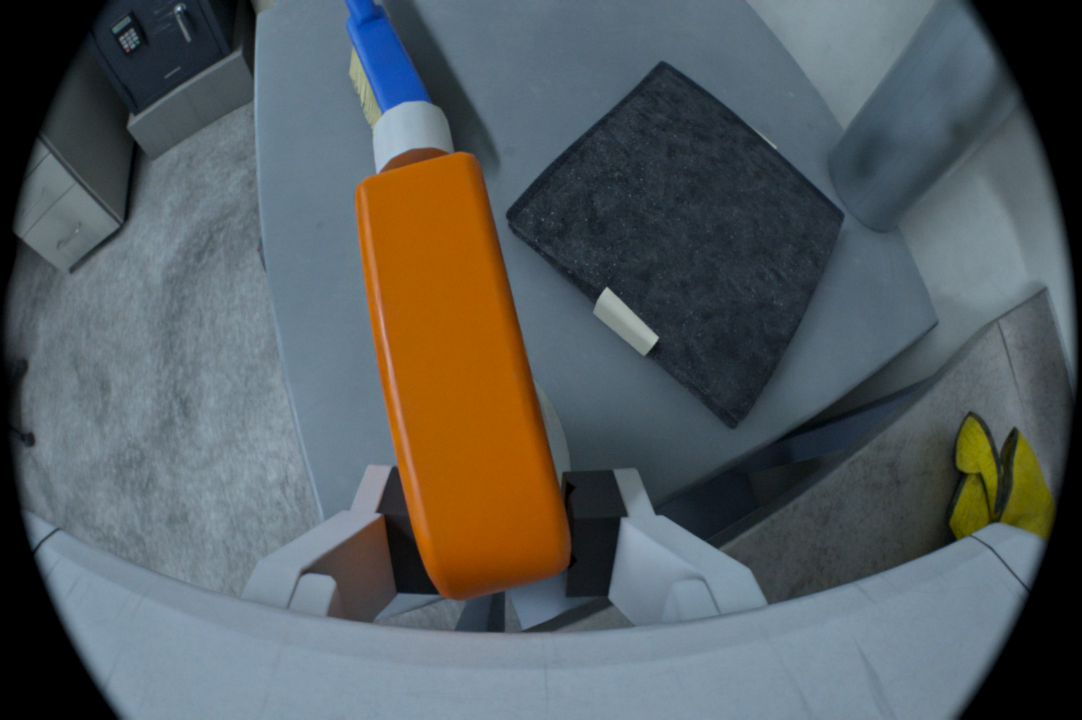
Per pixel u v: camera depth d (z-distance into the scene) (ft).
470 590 0.224
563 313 1.125
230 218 4.178
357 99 1.265
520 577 0.228
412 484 0.218
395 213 0.243
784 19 1.606
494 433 0.225
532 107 1.281
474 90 1.288
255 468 3.590
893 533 0.864
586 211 1.088
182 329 3.846
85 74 2.904
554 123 1.269
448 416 0.225
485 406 0.227
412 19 1.371
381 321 0.232
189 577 3.251
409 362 0.228
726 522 3.093
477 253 0.242
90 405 3.531
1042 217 0.773
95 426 3.483
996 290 1.064
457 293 0.237
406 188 0.247
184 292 3.944
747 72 1.402
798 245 1.104
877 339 1.171
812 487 0.891
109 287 3.892
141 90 3.478
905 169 1.004
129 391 3.630
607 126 1.156
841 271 1.217
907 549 0.854
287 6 1.397
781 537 0.857
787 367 1.127
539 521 0.219
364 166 1.201
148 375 3.695
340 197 1.173
